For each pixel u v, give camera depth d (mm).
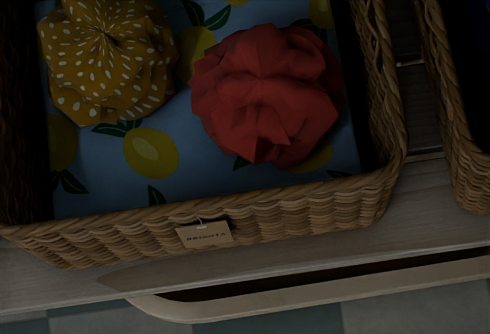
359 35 953
